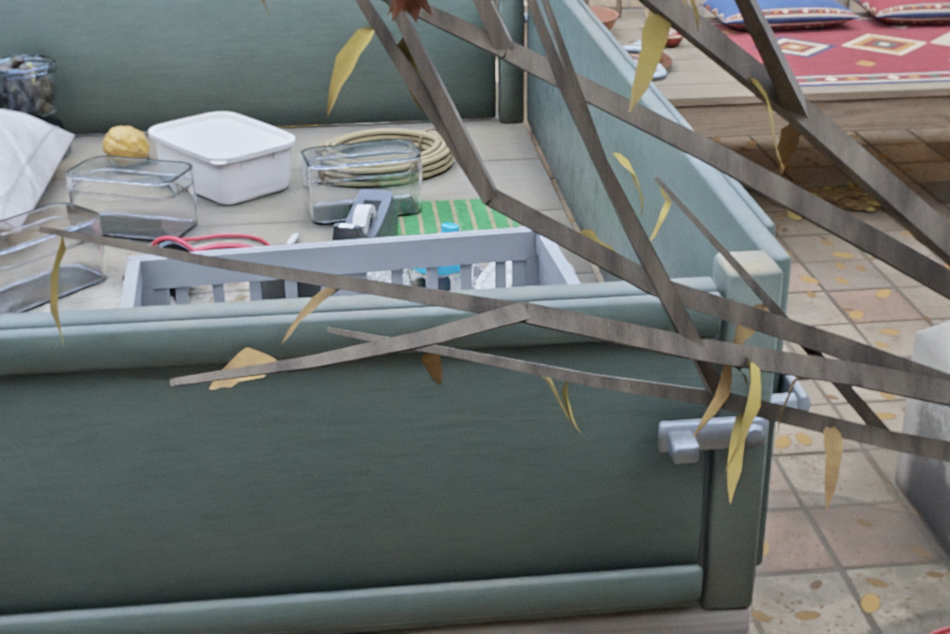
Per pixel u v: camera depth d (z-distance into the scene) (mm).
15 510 1030
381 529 1074
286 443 1031
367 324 982
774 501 2641
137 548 1056
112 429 1009
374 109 2443
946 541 2467
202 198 2108
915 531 2541
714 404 792
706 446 1048
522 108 2449
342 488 1053
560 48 678
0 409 992
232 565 1073
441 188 2141
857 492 2667
